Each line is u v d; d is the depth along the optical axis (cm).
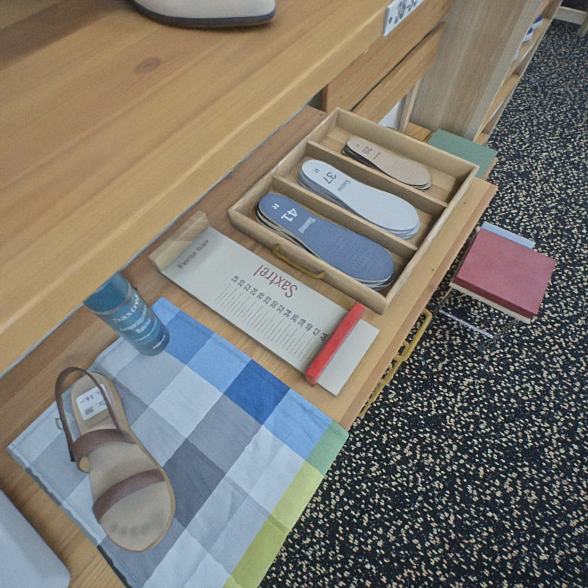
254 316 55.0
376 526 118.2
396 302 57.0
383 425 133.4
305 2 26.3
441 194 66.9
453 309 155.7
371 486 123.8
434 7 103.8
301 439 47.4
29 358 53.8
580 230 174.5
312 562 114.0
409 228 60.9
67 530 43.2
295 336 53.3
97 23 25.4
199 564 41.1
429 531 117.3
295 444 47.1
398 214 62.3
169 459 46.5
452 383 140.3
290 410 49.2
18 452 47.4
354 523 118.7
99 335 55.3
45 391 51.3
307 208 66.0
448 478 124.5
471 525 117.9
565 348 146.1
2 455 47.4
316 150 70.0
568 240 171.9
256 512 43.5
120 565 41.4
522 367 142.7
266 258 61.6
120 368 52.0
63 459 46.8
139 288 59.2
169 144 19.2
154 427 48.5
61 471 46.2
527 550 114.5
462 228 63.8
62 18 25.7
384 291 57.3
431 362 144.6
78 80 22.2
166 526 41.4
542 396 137.2
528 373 141.5
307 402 49.7
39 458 47.0
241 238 63.7
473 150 138.4
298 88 22.2
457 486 123.3
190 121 20.1
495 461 126.7
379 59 91.7
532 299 114.3
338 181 65.7
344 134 75.6
